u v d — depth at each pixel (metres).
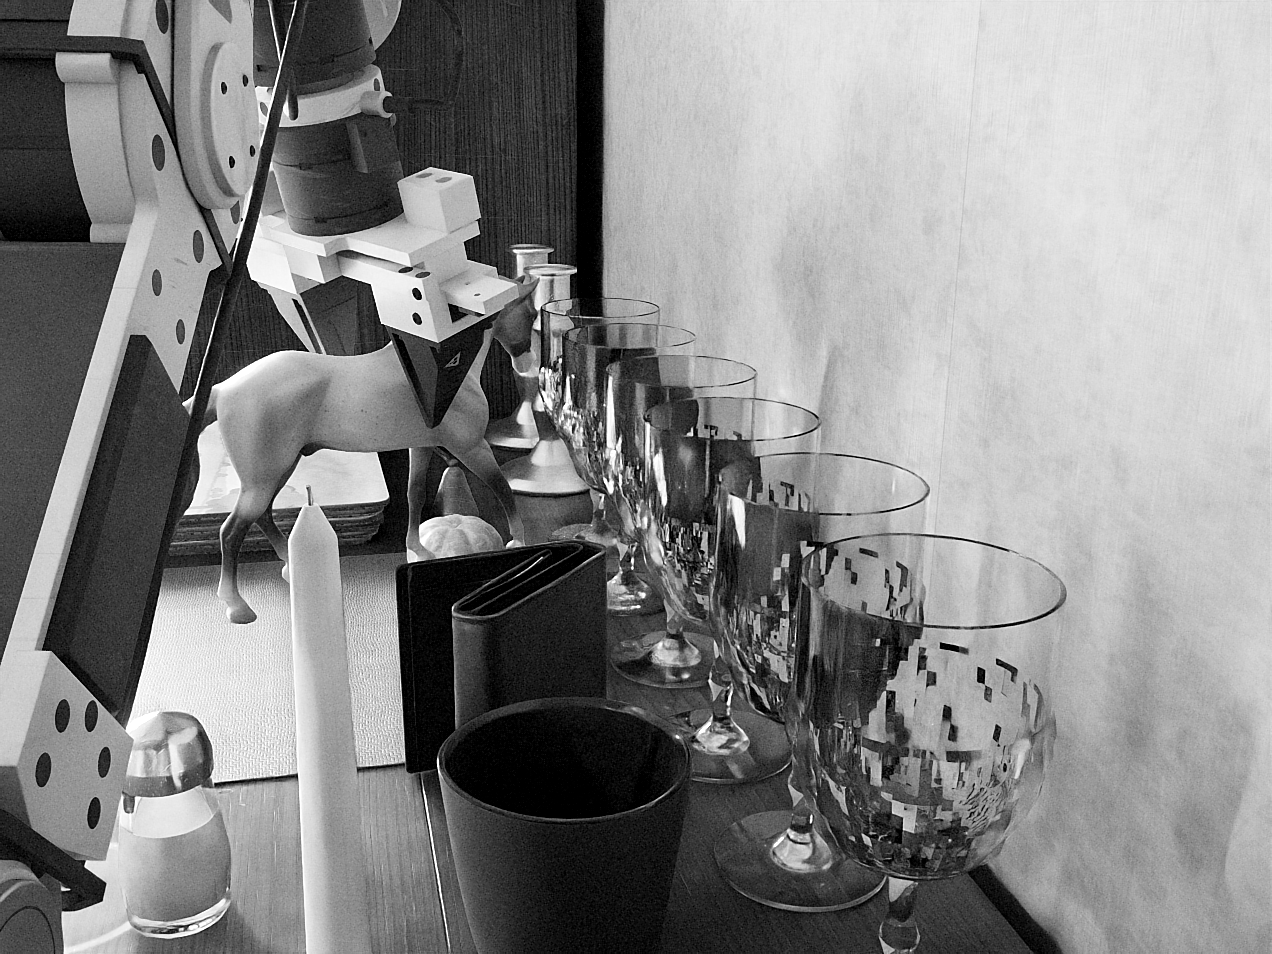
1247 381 0.395
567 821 0.411
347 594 0.810
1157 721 0.449
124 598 0.299
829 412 0.725
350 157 0.574
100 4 0.321
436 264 0.574
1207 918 0.429
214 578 0.833
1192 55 0.412
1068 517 0.496
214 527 0.873
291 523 0.883
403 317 0.586
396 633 0.754
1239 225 0.395
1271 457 0.387
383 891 0.517
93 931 0.491
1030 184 0.509
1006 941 0.492
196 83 0.336
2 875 0.241
